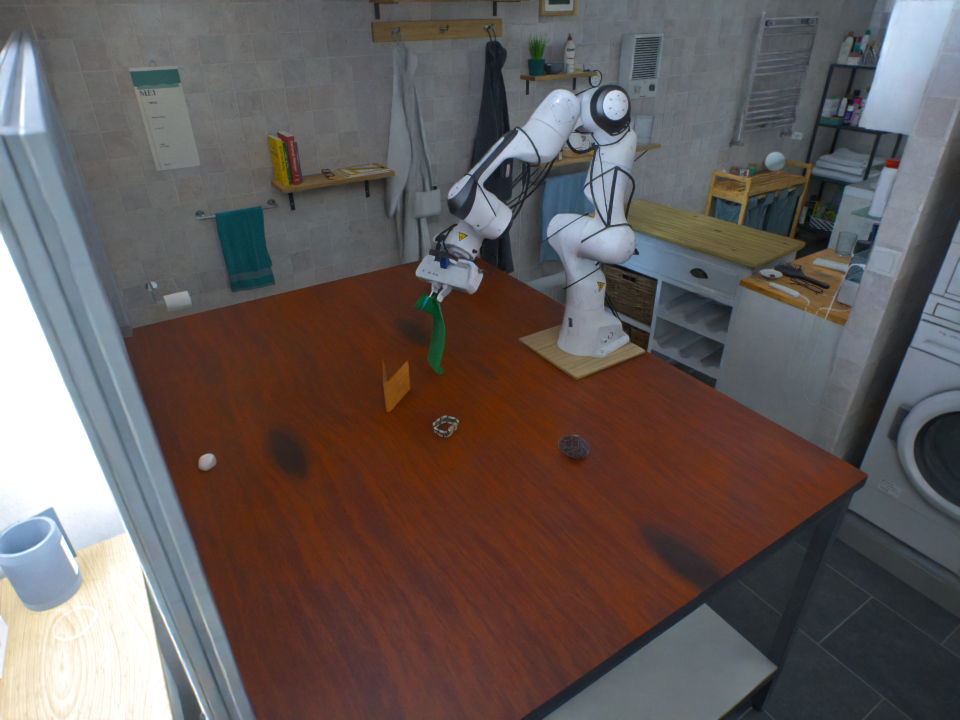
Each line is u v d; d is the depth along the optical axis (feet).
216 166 8.484
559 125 4.919
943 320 6.063
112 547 3.947
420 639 3.264
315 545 3.837
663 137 13.052
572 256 5.431
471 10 9.543
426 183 9.933
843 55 14.909
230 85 8.158
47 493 3.931
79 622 3.470
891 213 6.002
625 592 3.510
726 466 4.445
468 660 3.158
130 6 7.235
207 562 3.728
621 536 3.876
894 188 5.918
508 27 10.009
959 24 5.149
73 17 6.997
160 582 1.475
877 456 7.044
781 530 3.907
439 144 10.220
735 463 4.473
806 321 7.259
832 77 15.461
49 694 3.109
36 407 3.679
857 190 13.889
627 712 5.092
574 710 5.110
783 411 7.883
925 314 6.184
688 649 5.579
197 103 8.036
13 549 3.518
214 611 1.603
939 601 6.804
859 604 6.844
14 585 3.427
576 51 10.928
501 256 11.270
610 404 5.140
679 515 4.029
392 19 8.945
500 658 3.166
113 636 3.391
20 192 1.007
